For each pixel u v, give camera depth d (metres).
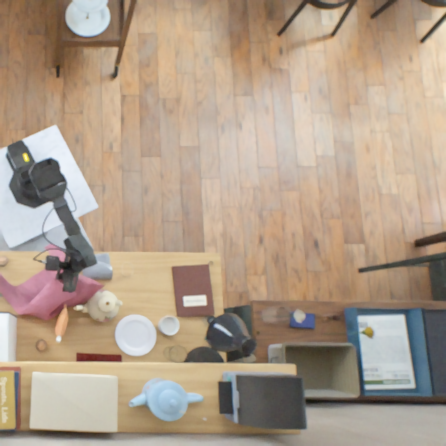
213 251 2.293
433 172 2.358
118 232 2.311
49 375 0.891
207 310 1.469
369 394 1.352
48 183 1.184
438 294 1.866
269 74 2.452
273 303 1.448
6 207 1.587
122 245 2.300
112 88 2.442
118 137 2.396
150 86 2.443
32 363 0.968
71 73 2.457
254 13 2.514
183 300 1.474
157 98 2.432
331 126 2.402
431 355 1.415
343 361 1.357
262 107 2.421
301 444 0.862
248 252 2.291
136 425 0.946
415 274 2.270
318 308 1.445
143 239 2.305
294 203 2.333
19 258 1.516
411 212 2.323
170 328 1.470
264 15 2.512
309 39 2.486
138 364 0.967
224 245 2.298
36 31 2.500
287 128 2.401
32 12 2.520
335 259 2.284
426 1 2.283
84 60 2.470
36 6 2.526
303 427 0.827
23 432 0.946
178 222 2.318
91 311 1.409
